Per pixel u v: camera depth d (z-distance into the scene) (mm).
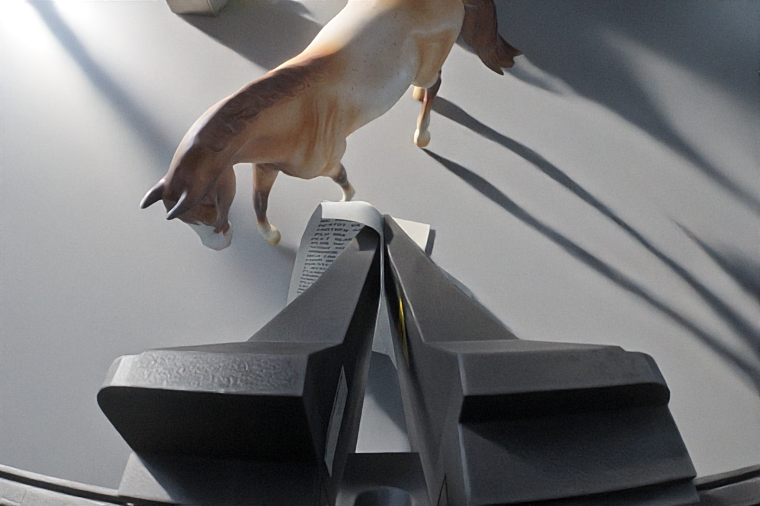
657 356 251
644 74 316
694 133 298
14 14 394
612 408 51
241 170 305
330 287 90
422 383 78
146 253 290
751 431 230
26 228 304
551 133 302
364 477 51
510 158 297
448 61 325
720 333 252
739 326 252
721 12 338
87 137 325
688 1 343
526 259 275
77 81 346
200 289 281
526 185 290
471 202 289
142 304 280
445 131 306
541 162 295
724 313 256
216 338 270
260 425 53
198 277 283
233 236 290
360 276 94
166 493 55
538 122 305
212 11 348
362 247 106
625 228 278
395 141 305
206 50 343
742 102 305
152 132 321
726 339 251
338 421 74
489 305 268
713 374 245
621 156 294
